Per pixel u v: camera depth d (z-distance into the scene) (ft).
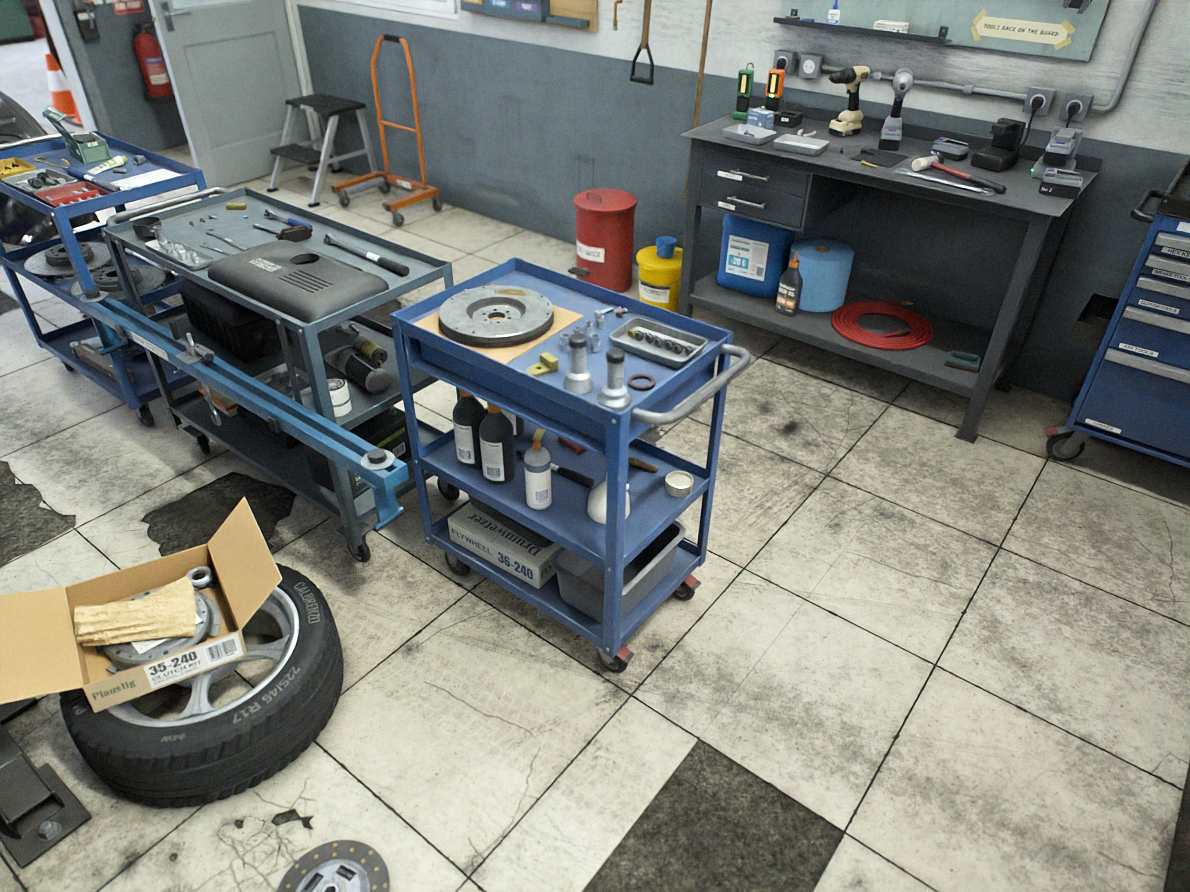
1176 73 8.594
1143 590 8.085
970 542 8.622
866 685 7.120
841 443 10.047
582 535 6.614
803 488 9.325
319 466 8.018
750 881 5.763
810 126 10.826
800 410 10.633
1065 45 9.016
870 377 11.326
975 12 9.401
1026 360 10.939
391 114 16.453
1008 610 7.849
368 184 16.379
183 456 9.678
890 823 6.107
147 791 5.930
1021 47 9.284
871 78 10.492
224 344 8.263
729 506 9.052
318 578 8.087
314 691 6.388
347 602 7.834
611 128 13.321
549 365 6.000
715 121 10.973
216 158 16.894
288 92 17.677
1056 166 9.007
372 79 15.601
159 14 15.037
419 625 7.613
